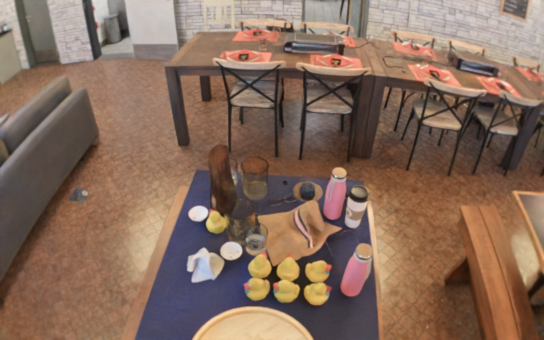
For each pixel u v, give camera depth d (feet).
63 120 7.938
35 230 7.104
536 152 9.312
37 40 16.195
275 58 8.265
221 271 3.686
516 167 8.474
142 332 3.048
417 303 5.648
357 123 8.496
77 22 14.766
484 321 4.006
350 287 3.257
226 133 10.170
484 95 7.267
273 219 4.219
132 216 7.593
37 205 7.026
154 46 14.883
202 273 3.587
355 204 3.842
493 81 7.640
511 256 4.571
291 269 3.536
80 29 15.023
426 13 12.571
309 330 3.097
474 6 11.774
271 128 10.335
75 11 14.342
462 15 12.150
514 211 7.255
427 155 9.210
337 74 7.191
